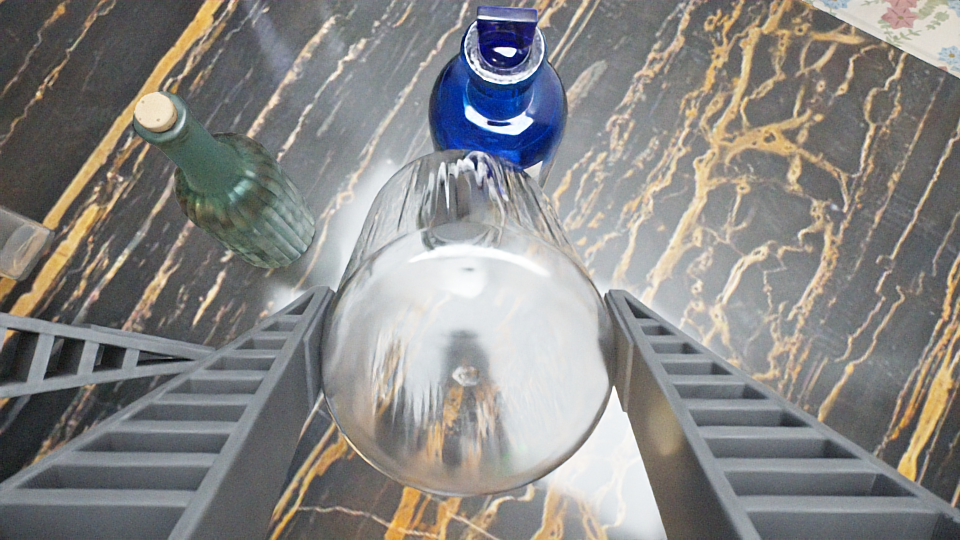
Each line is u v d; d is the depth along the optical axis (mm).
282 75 529
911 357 489
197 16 539
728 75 532
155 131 315
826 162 518
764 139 521
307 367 140
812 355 489
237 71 529
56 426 475
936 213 511
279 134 519
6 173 512
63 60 530
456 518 465
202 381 121
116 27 536
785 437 106
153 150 516
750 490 99
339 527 463
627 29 539
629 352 139
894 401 483
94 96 524
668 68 533
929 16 498
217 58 531
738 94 529
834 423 480
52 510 89
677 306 495
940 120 526
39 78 527
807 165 517
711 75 532
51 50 532
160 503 89
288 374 127
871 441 477
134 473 98
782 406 114
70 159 514
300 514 465
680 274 500
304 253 501
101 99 524
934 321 494
